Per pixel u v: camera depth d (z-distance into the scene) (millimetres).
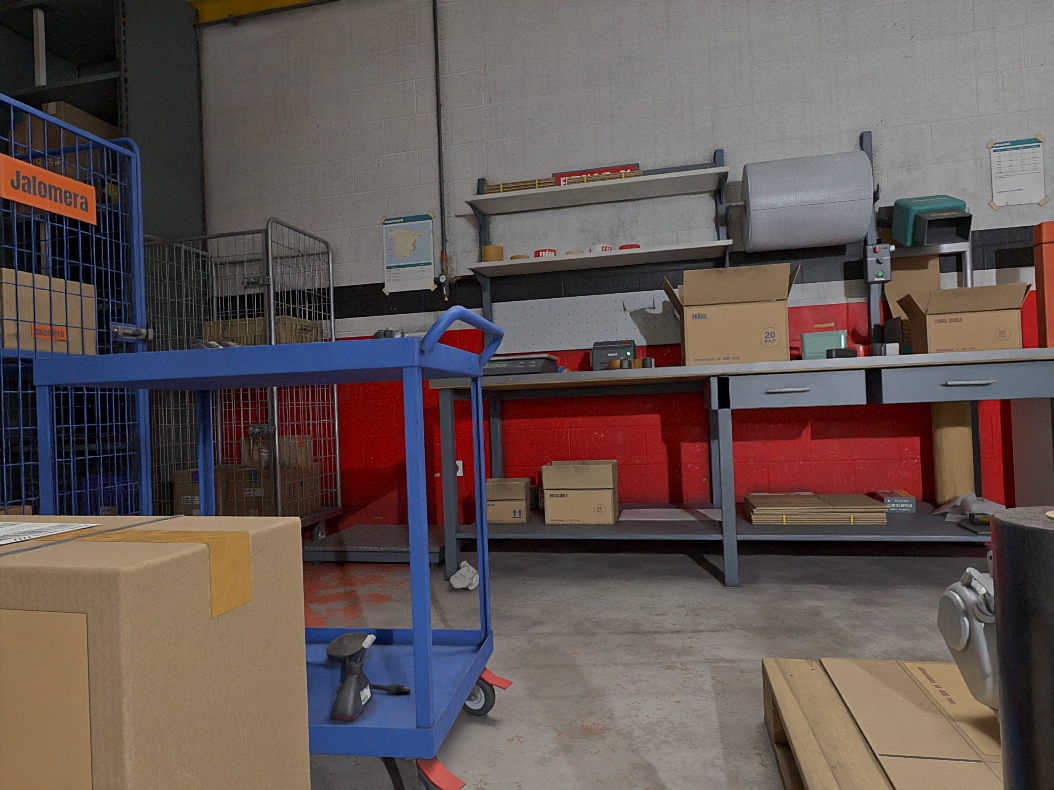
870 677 1335
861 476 3188
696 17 3367
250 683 567
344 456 3806
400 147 3732
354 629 1675
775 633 2021
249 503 3377
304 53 3869
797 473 3254
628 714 1537
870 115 3183
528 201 3366
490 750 1401
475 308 3630
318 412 3844
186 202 3863
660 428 3403
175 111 3808
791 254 3262
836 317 3215
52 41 3937
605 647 1963
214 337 3483
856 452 3194
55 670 462
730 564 2538
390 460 3741
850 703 1227
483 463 1612
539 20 3552
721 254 3236
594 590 2563
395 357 1143
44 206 1911
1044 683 395
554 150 3532
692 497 3367
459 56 3654
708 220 3352
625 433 3444
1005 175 3050
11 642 472
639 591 2525
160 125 3691
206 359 1199
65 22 3756
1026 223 3034
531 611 2334
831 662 1417
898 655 1816
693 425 3366
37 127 3612
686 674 1747
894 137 3159
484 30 3622
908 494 2923
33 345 1926
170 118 3767
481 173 3624
